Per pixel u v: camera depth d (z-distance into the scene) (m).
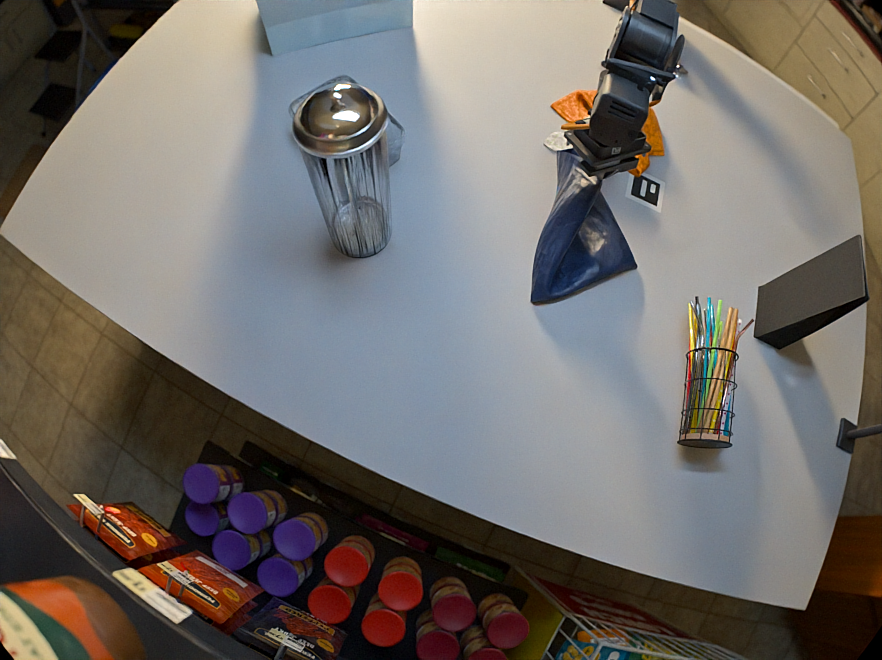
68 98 1.621
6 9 1.551
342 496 1.310
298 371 0.678
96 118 0.811
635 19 0.418
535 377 0.691
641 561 0.615
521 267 0.738
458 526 1.429
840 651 0.883
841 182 0.863
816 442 0.672
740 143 0.855
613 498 0.643
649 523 0.632
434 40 0.880
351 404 0.669
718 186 0.812
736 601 1.344
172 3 1.440
